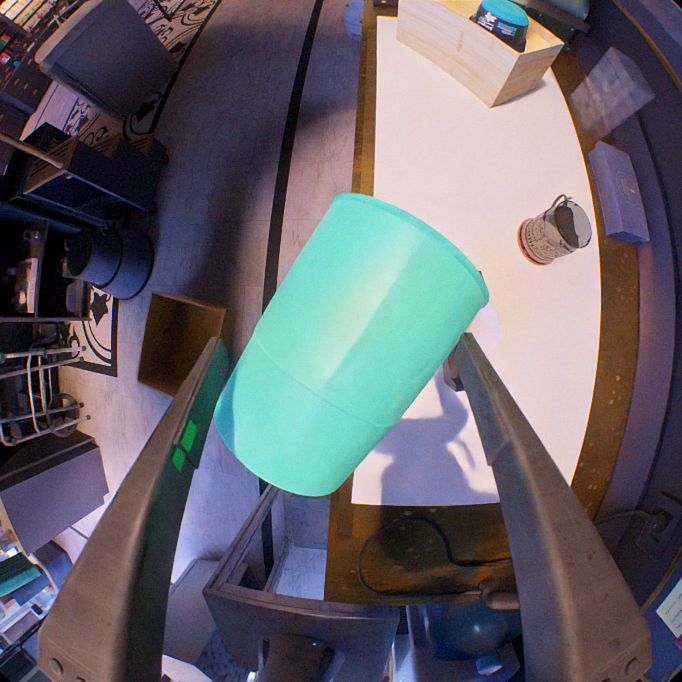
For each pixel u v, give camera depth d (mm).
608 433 386
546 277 388
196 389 83
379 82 394
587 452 392
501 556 413
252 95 1328
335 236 91
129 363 1456
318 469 95
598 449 389
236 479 1425
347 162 1306
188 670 612
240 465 1418
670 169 224
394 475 421
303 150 1321
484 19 224
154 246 1412
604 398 386
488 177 389
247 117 1337
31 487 848
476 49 279
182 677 631
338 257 88
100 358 1480
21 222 896
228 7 1304
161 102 1382
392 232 83
